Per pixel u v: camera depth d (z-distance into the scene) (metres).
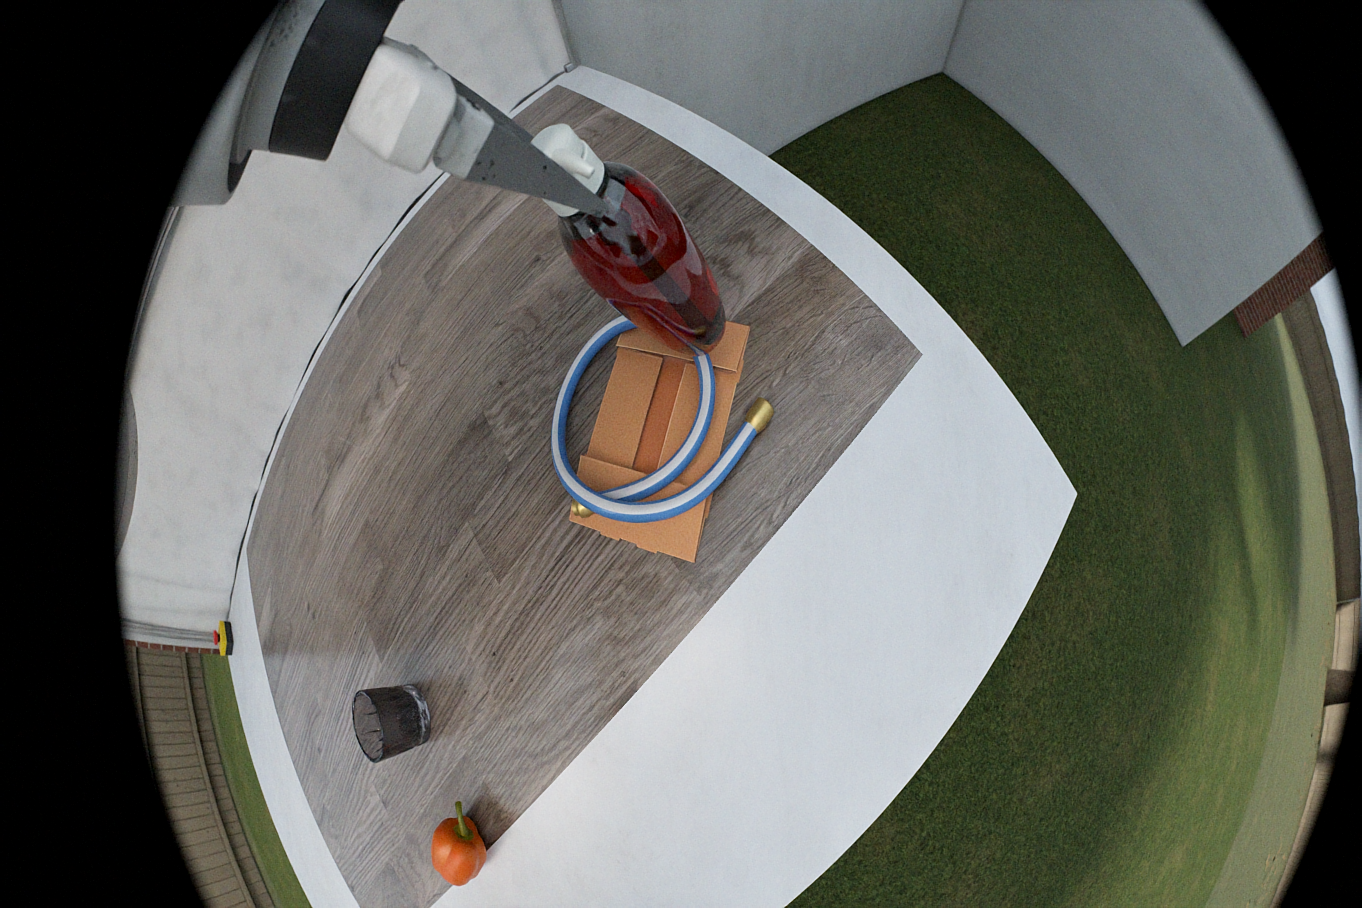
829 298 0.454
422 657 0.393
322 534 0.422
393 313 0.483
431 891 0.333
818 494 0.418
